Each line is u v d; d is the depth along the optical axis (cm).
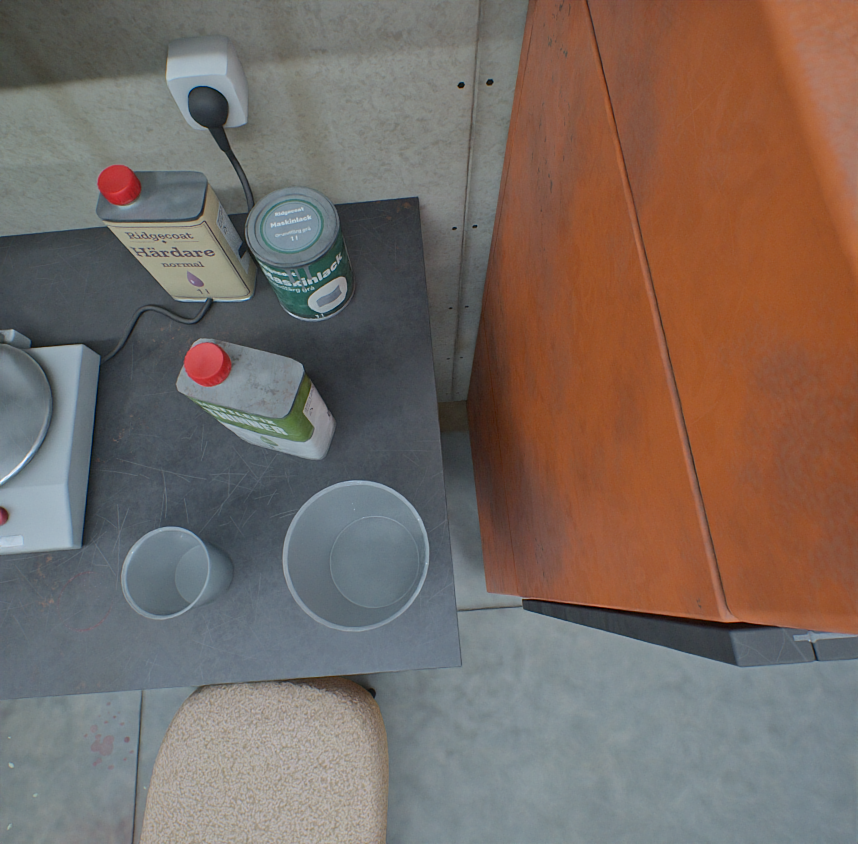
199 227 58.1
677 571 28.9
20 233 77.8
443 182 74.2
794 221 18.0
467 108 62.9
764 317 20.0
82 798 137.0
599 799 131.4
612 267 34.5
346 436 66.8
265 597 61.7
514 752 135.1
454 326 115.6
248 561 63.0
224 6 50.2
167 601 62.2
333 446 66.5
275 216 61.4
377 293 72.2
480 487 135.6
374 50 55.4
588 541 45.1
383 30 53.5
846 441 16.6
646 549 32.9
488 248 89.6
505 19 53.3
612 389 36.4
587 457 43.4
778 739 133.1
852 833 126.9
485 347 102.2
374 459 65.7
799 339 18.2
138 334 72.3
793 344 18.5
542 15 45.5
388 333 70.5
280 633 60.6
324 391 68.6
